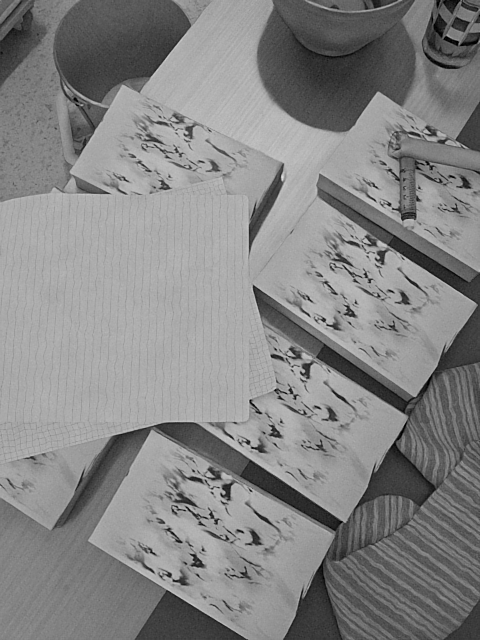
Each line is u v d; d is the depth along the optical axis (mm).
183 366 549
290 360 551
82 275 569
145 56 1506
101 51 1450
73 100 1292
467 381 566
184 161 598
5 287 565
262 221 615
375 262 573
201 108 644
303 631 527
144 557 513
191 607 530
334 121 641
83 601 532
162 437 534
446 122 641
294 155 632
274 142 635
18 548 542
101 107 1257
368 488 555
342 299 565
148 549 515
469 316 558
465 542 542
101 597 533
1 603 531
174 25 1371
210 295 564
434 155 600
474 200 587
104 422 538
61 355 552
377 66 656
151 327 557
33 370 548
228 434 537
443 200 588
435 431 560
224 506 522
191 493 524
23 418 538
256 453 532
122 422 538
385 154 600
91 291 566
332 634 526
